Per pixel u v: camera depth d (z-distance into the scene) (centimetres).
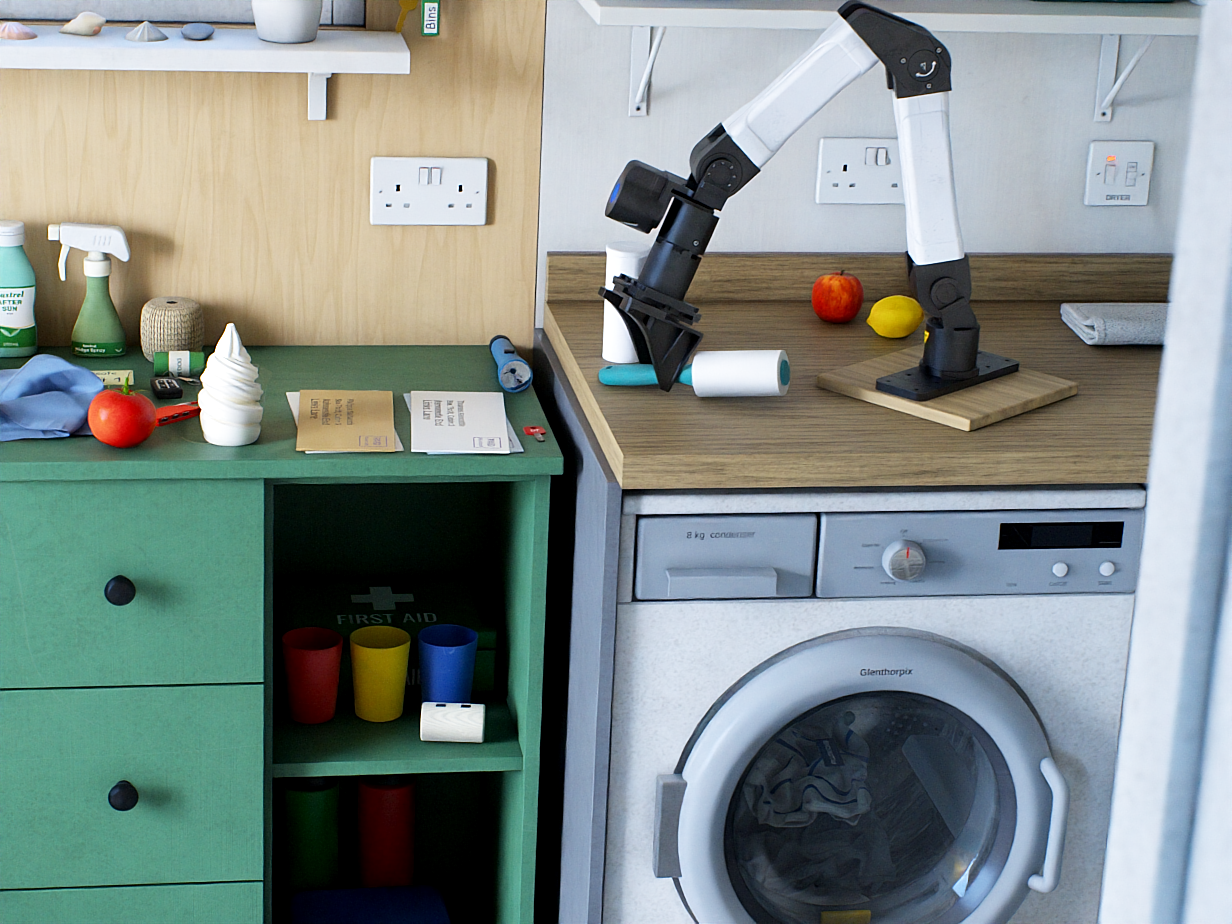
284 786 351.7
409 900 348.6
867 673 300.3
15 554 299.8
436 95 334.9
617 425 297.8
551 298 344.0
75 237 328.3
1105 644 309.4
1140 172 352.5
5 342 330.2
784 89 300.0
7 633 302.7
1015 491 301.5
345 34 327.2
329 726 327.3
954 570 302.7
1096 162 351.0
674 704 302.9
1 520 298.3
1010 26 321.2
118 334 332.8
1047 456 296.3
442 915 345.4
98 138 329.8
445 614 340.0
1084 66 347.4
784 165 345.2
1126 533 304.8
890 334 334.5
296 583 347.7
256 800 314.4
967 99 346.3
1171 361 99.8
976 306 351.8
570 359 324.1
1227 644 94.9
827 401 309.7
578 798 313.7
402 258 341.0
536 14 333.6
